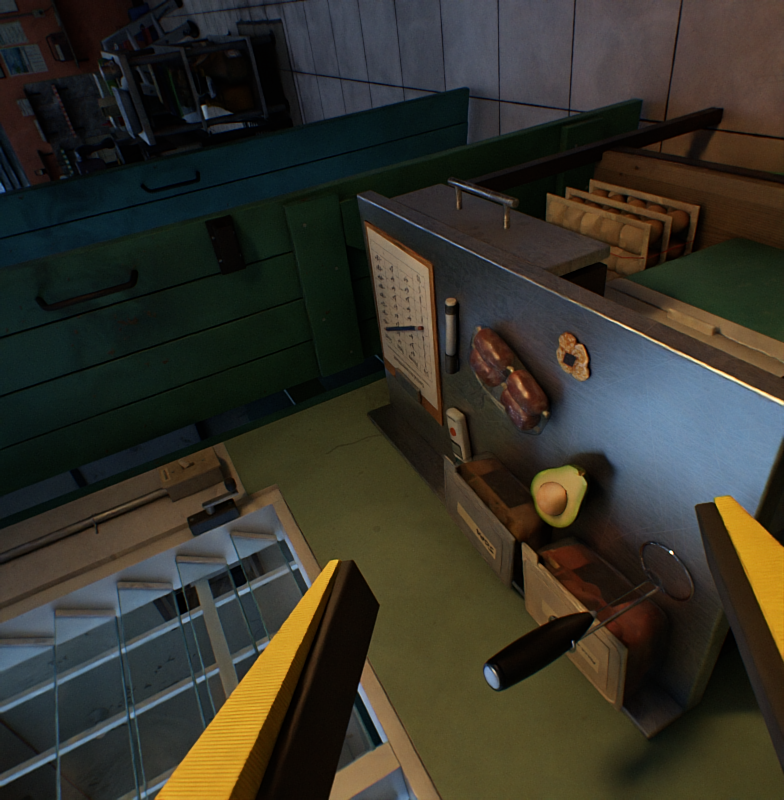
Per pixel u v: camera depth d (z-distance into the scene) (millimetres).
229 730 56
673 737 685
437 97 1912
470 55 1918
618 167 1126
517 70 1750
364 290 1294
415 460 1109
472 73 1943
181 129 3466
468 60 1937
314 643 65
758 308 765
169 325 1124
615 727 702
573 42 1529
